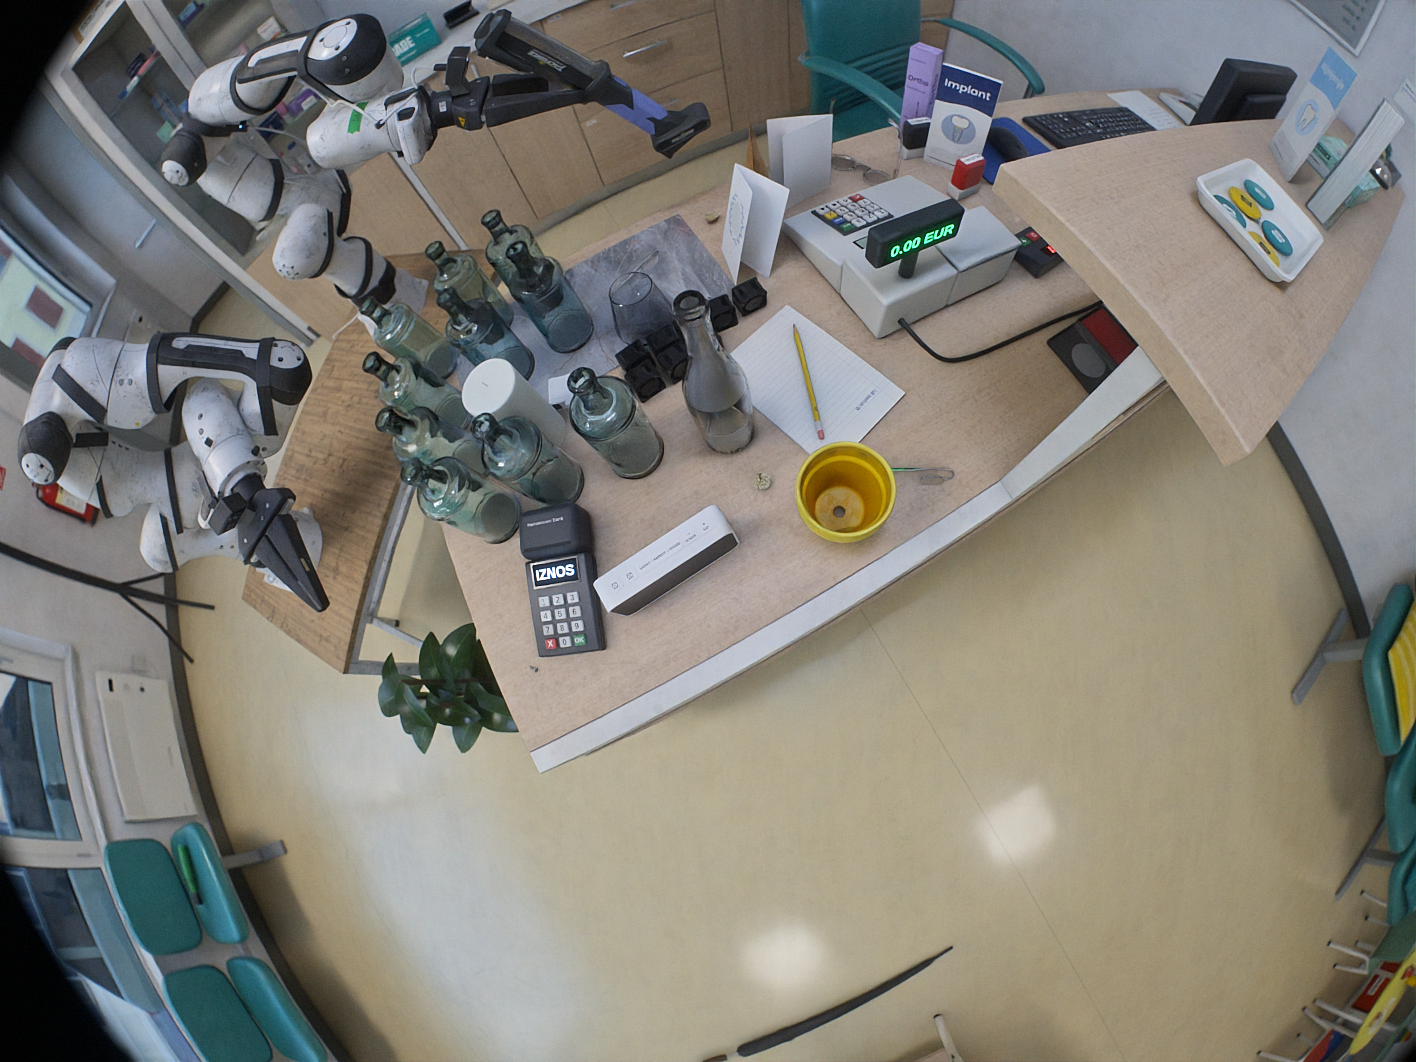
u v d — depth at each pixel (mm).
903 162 776
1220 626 1192
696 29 1236
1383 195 355
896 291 590
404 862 1131
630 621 583
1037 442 614
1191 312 268
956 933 1024
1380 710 667
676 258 727
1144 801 1074
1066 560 1296
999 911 1031
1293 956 703
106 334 1083
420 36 869
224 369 381
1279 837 933
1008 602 1278
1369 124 151
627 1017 981
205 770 1186
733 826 1161
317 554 778
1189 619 1211
